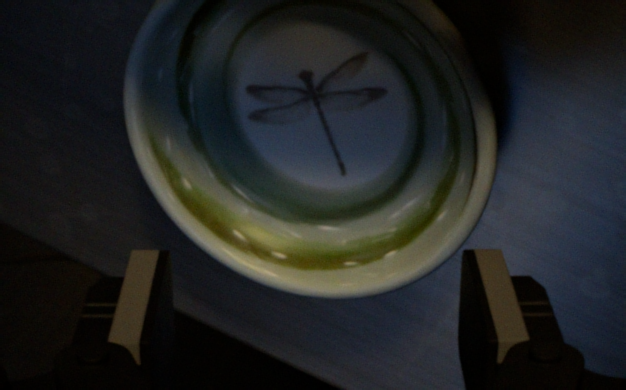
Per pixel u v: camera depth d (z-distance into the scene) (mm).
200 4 332
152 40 333
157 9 327
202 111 353
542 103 334
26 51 374
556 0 320
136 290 226
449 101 328
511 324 214
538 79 331
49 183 393
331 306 383
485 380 212
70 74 373
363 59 334
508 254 357
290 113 347
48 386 204
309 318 387
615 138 332
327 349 391
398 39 327
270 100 347
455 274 365
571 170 340
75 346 206
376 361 387
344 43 333
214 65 346
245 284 389
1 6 369
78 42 367
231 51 343
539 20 324
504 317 217
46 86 377
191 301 398
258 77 345
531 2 322
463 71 310
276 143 353
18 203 401
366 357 388
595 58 324
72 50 369
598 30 320
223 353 580
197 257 389
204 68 347
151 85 344
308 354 394
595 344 362
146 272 232
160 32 333
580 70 326
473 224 329
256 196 360
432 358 381
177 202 355
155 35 333
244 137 355
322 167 352
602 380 206
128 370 199
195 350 582
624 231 343
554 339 218
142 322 215
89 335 220
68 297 631
